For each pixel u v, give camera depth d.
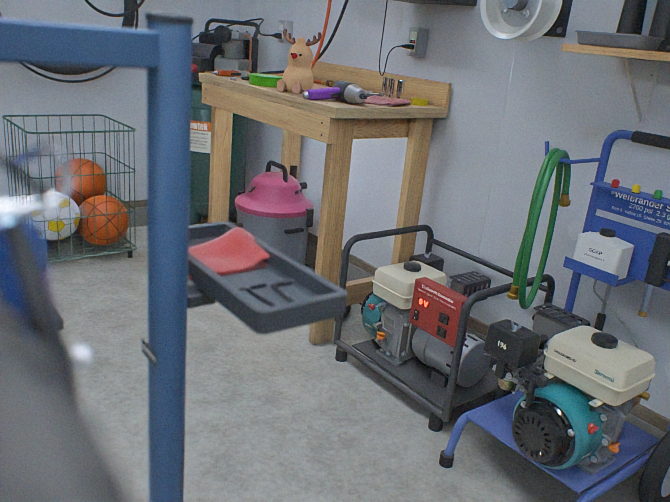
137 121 3.337
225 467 1.701
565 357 1.536
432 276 2.105
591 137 1.941
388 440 1.882
